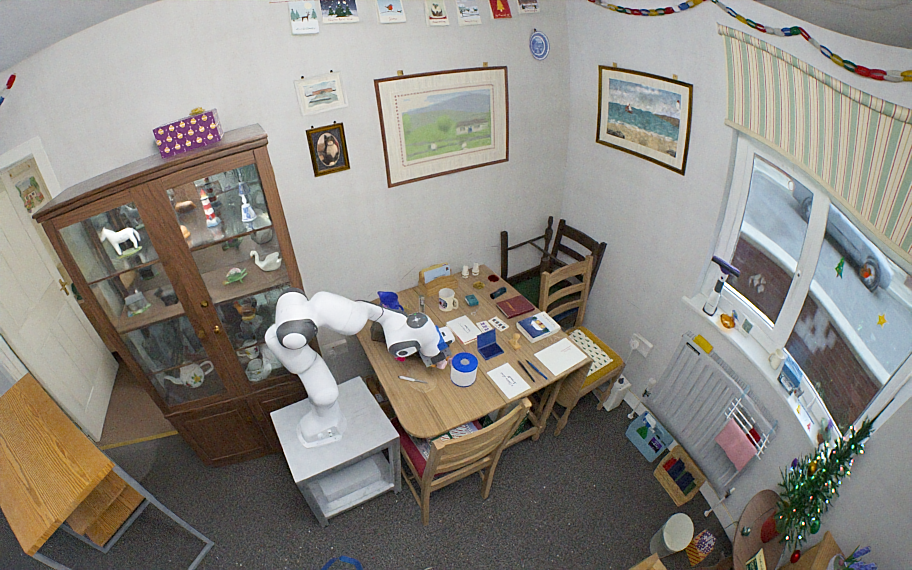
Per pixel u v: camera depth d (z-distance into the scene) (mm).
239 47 1218
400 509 1642
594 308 1923
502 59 1434
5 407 1405
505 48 1405
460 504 1581
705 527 838
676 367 1236
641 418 1561
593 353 1601
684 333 1178
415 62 1384
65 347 2319
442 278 1893
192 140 1138
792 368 513
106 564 1530
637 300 1553
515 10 1301
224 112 1342
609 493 1332
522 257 2135
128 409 2595
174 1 1061
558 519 1340
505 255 1991
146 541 1663
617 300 1711
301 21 1179
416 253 1922
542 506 1429
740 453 657
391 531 1552
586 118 1550
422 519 1523
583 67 1413
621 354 1742
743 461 625
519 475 1613
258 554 1560
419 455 1431
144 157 1355
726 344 964
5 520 1737
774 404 601
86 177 1328
